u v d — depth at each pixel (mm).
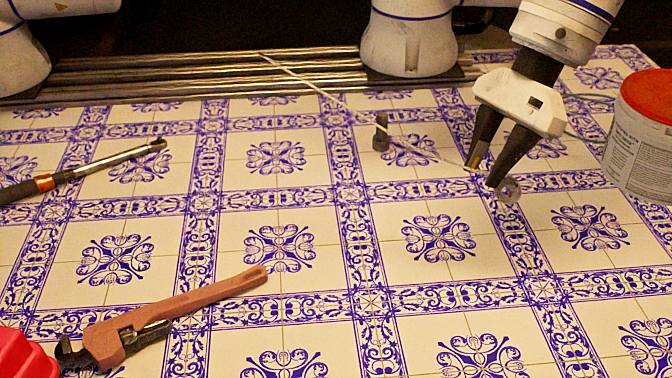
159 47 3428
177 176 995
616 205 930
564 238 871
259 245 863
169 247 860
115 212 922
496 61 1325
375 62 1198
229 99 1196
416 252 850
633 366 696
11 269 826
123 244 866
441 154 1041
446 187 968
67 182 983
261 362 705
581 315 758
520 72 682
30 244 866
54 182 957
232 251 854
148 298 784
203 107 1172
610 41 3474
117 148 1061
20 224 901
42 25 3703
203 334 738
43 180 945
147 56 1284
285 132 1099
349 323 751
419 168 1009
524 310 765
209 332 740
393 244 863
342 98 1197
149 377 689
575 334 734
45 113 1159
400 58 1168
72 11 1100
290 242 868
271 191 962
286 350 719
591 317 755
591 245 859
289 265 831
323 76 1206
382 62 1186
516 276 812
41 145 1071
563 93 1192
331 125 1117
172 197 951
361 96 1203
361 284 803
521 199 943
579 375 688
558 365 699
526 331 739
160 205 935
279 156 1039
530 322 750
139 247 861
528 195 951
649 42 3464
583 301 776
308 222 902
